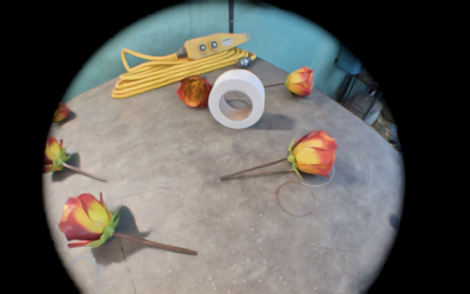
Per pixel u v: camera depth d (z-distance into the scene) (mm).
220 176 301
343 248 231
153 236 251
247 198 282
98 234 206
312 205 272
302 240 242
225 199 282
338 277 209
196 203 279
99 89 531
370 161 320
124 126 399
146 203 282
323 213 263
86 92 533
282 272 219
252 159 328
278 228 253
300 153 262
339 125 382
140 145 359
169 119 405
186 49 491
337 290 200
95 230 201
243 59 525
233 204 277
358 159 323
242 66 539
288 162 322
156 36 557
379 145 346
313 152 248
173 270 224
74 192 297
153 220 265
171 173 315
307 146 255
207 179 305
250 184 297
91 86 559
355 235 240
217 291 209
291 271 219
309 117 398
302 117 398
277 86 482
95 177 301
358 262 217
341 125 382
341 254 226
